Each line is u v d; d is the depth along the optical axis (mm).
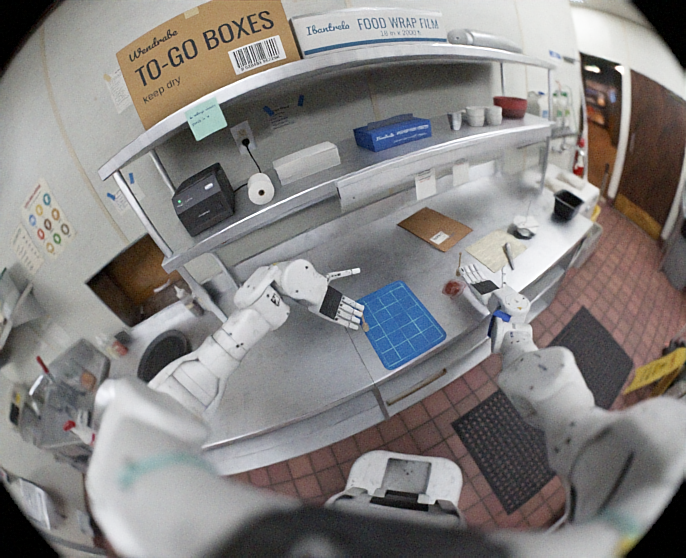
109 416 118
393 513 198
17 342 567
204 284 1063
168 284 1183
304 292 509
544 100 884
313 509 86
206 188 553
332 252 1126
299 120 819
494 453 993
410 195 1201
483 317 713
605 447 83
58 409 647
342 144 850
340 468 1189
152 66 290
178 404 209
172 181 761
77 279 737
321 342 809
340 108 842
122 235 768
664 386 413
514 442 989
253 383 750
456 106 980
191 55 319
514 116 809
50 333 745
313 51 447
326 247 1163
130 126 554
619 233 1656
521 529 569
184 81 353
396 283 905
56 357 835
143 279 1099
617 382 858
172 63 311
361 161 670
